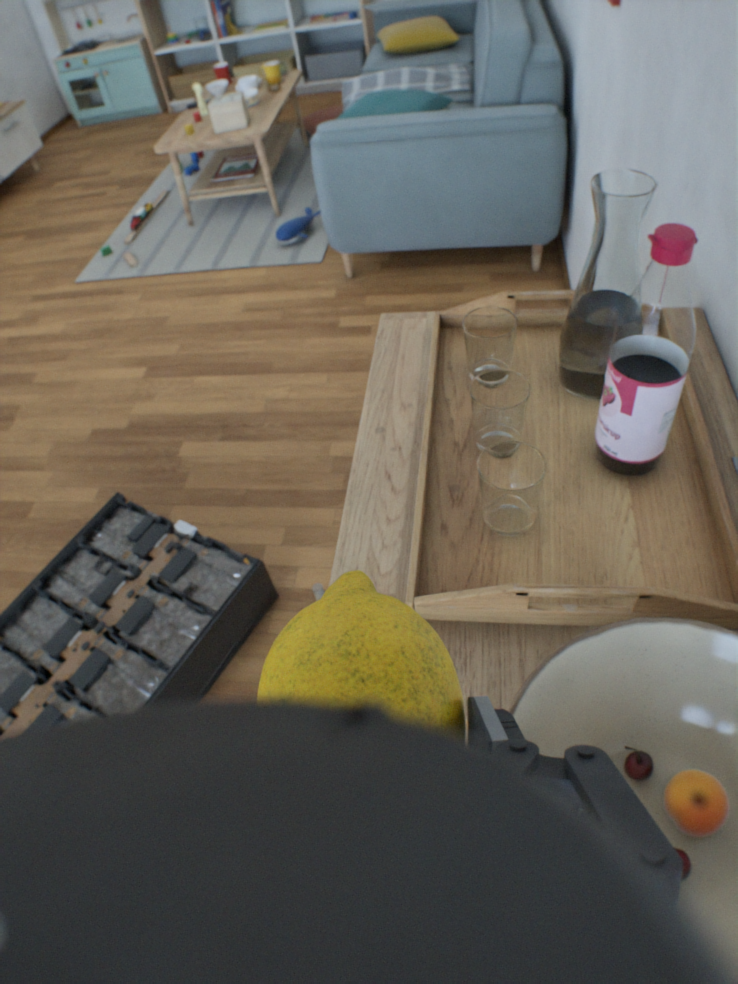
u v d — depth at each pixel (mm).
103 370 2396
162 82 4322
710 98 785
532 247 2364
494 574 621
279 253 2775
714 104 772
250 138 2699
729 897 404
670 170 990
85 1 4205
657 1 989
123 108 4518
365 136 2062
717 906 402
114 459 2053
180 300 2649
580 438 721
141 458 2037
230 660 1516
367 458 757
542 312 854
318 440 1974
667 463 679
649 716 493
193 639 1415
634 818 143
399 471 736
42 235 3360
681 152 926
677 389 584
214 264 2798
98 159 4061
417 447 757
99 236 3217
